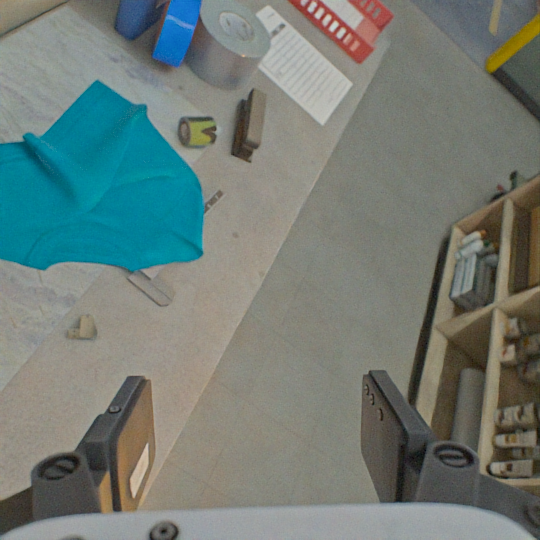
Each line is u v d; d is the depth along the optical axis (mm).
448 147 3094
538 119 4186
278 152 867
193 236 677
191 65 835
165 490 1349
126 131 680
